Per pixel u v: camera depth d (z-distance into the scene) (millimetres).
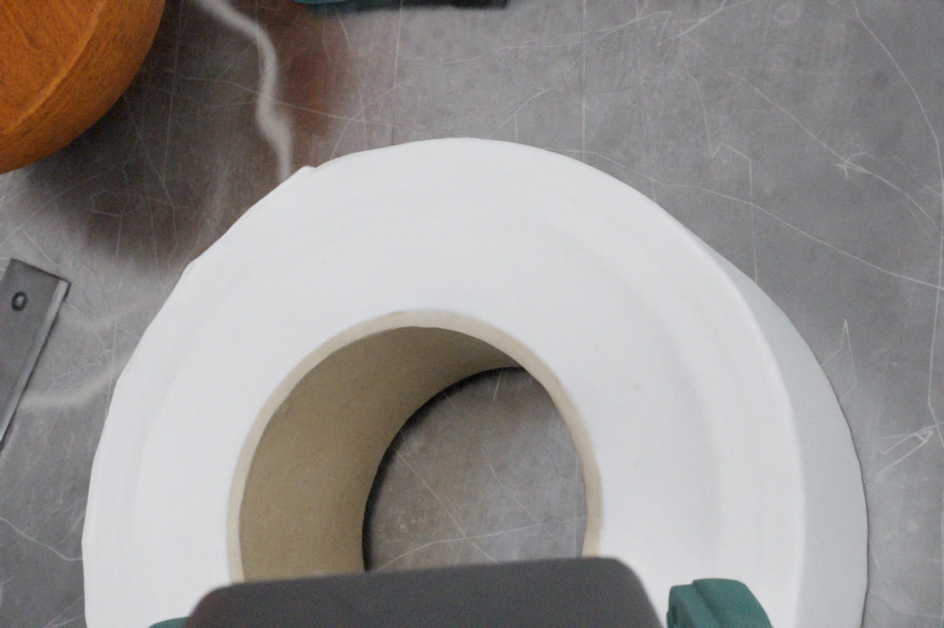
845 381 316
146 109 414
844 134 327
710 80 343
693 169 341
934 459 306
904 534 305
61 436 405
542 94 361
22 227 425
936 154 318
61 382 409
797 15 337
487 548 345
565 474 340
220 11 410
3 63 429
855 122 326
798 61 335
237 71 403
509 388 350
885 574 306
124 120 417
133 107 416
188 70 410
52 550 399
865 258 320
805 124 331
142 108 415
